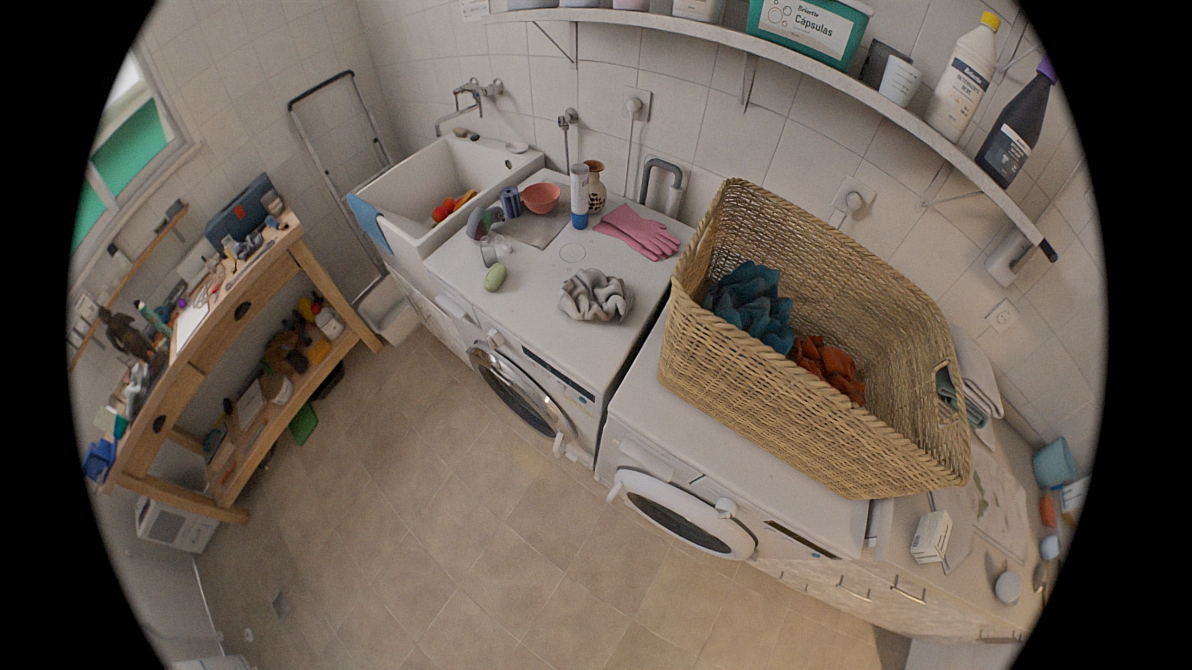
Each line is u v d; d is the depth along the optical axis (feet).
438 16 2.523
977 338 1.323
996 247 0.936
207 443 2.518
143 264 1.434
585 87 2.433
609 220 2.579
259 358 3.910
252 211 2.654
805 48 0.940
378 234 2.876
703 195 2.532
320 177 3.943
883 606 1.591
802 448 1.280
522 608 3.011
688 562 3.337
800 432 1.177
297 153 3.353
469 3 2.242
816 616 2.660
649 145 2.512
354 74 3.486
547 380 2.305
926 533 0.903
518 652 2.681
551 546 3.481
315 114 3.314
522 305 2.110
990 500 0.893
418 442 4.165
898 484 0.903
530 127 3.132
